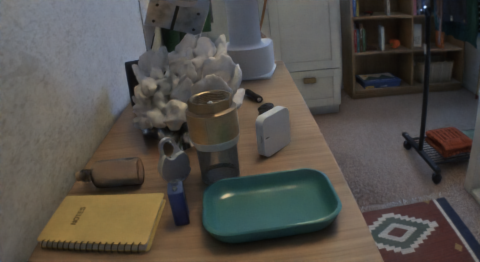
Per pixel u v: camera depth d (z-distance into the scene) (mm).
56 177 496
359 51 2747
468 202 1507
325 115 2661
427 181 1731
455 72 2894
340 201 383
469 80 2824
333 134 2364
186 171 499
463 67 2762
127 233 384
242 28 869
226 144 453
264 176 452
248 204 426
